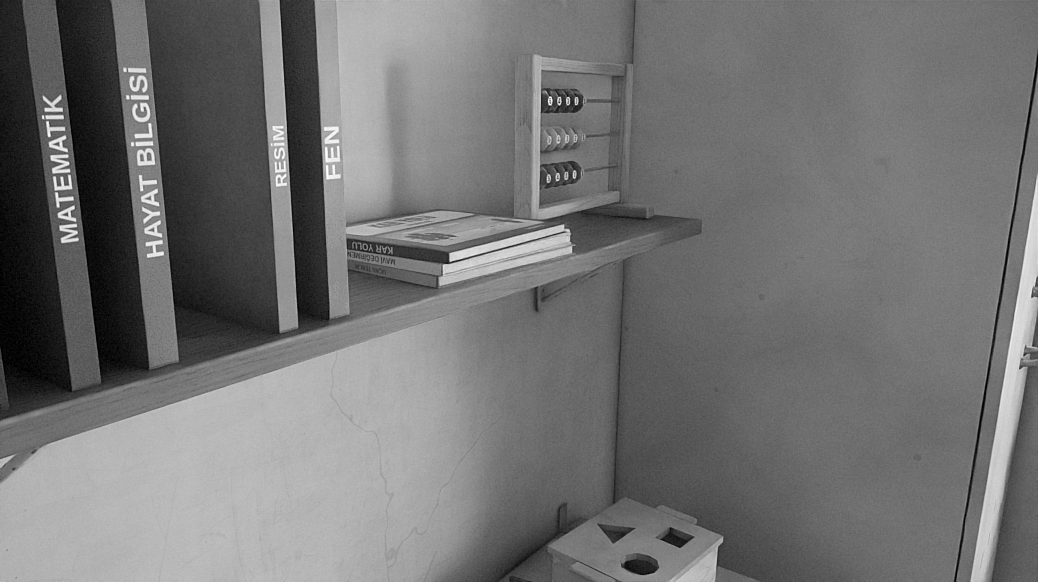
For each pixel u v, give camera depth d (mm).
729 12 1146
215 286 564
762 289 1194
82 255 417
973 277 1026
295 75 538
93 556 646
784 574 1260
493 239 715
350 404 858
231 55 505
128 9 418
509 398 1108
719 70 1170
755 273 1196
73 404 413
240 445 749
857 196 1091
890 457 1130
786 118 1127
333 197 551
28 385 433
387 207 860
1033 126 960
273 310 529
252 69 495
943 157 1021
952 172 1018
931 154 1028
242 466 754
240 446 749
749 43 1137
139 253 443
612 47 1195
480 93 959
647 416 1354
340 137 548
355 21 786
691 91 1201
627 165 1067
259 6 482
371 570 926
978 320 1032
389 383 904
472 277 696
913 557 1137
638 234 935
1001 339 1022
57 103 396
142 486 673
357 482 885
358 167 818
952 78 999
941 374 1070
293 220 567
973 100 990
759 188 1168
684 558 998
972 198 1010
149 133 437
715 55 1169
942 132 1016
